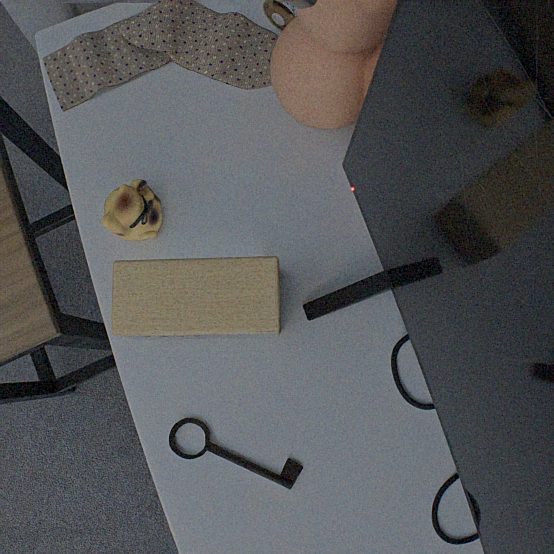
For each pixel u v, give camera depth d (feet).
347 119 1.631
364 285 1.568
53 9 2.185
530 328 0.770
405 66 0.895
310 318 1.679
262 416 1.644
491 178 0.744
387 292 1.714
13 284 2.021
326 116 1.600
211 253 1.742
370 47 1.468
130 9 1.925
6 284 2.021
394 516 1.581
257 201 1.774
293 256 1.738
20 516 4.020
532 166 0.629
